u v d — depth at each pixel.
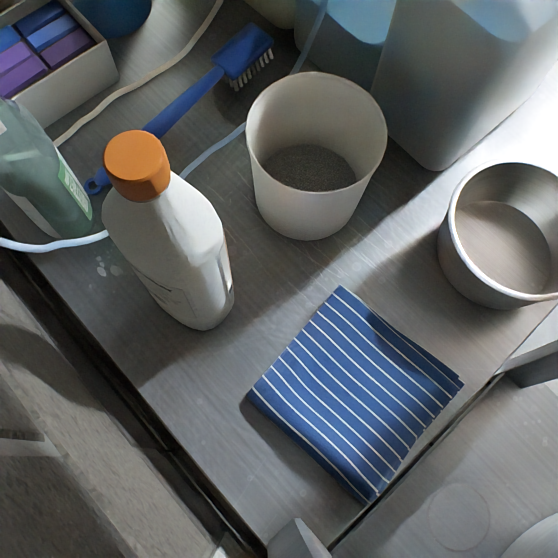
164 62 0.636
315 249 0.559
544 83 0.636
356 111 0.505
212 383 0.511
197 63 0.636
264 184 0.478
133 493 0.367
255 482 0.482
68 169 0.490
